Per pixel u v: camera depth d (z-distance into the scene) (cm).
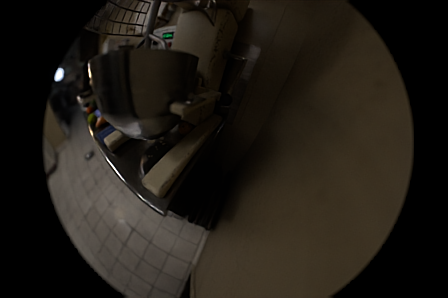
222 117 64.8
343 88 8.0
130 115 12.8
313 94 17.2
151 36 10.6
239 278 8.7
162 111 17.6
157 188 19.6
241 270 10.6
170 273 27.7
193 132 40.4
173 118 23.2
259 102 54.2
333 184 7.5
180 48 27.0
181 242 56.3
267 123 52.3
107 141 20.6
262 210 20.9
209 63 30.0
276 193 19.5
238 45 36.7
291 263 5.2
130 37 32.5
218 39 23.6
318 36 12.7
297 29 21.3
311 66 18.8
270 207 18.7
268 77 43.9
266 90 48.7
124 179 19.7
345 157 7.0
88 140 68.1
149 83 11.8
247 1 13.9
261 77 45.1
